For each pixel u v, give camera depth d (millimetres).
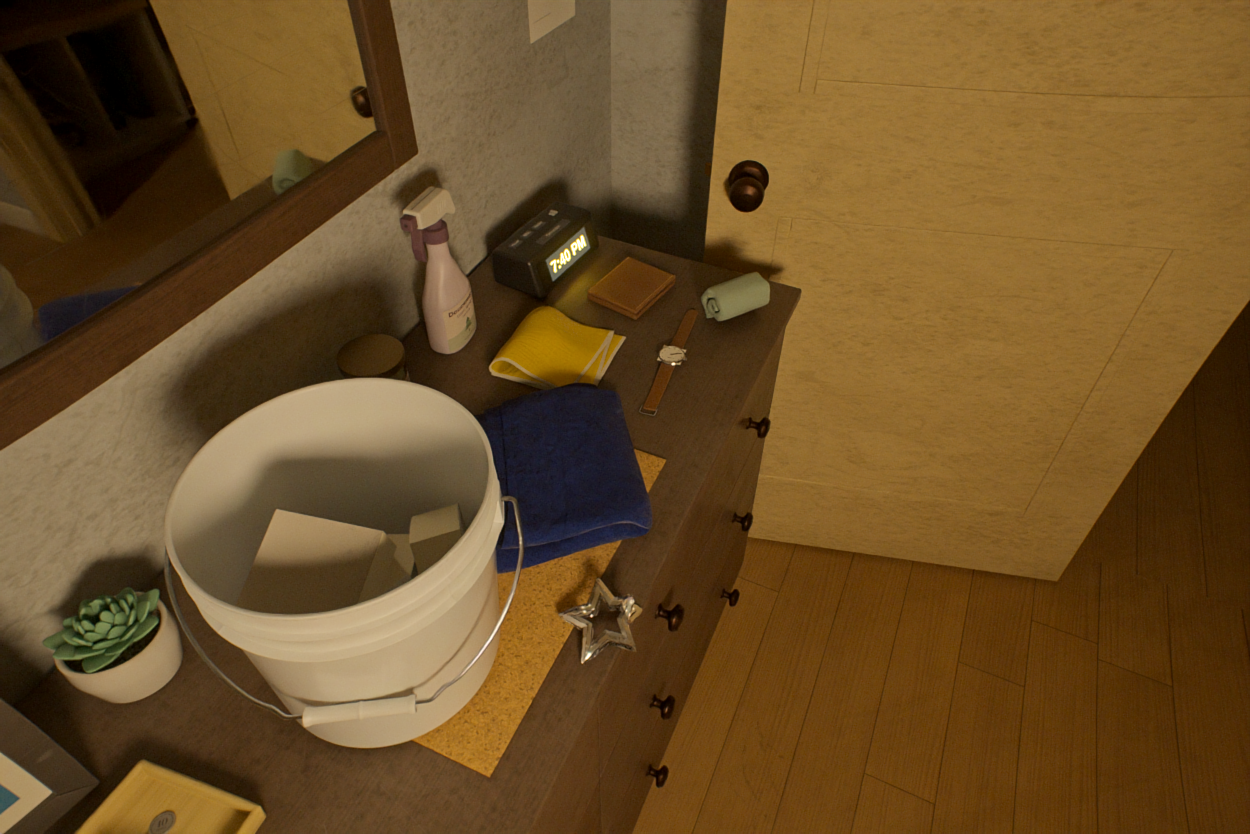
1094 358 1448
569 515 904
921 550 1869
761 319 1220
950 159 1244
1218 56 1113
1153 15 1088
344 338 1068
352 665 633
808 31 1151
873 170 1273
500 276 1248
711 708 1650
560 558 906
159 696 795
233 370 911
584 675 813
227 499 713
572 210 1302
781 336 1306
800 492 1799
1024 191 1261
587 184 1618
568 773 831
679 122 1577
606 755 986
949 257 1355
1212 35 1098
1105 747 1622
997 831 1507
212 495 694
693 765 1571
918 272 1382
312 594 628
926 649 1754
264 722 777
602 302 1231
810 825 1502
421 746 762
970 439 1618
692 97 1534
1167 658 1759
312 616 571
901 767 1579
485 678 794
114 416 794
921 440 1640
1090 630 1798
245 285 891
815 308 1462
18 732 681
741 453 1283
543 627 846
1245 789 1591
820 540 1901
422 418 760
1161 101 1150
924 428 1617
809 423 1654
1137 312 1371
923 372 1523
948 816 1521
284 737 767
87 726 777
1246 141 1178
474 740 763
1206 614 1837
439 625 656
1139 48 1114
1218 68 1122
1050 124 1190
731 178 1309
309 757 754
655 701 1174
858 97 1199
